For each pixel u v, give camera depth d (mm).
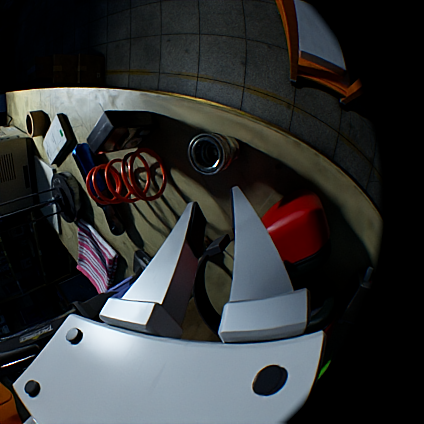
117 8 989
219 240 169
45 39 2127
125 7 928
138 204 340
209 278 229
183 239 83
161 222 300
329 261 57
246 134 143
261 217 148
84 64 1335
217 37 565
